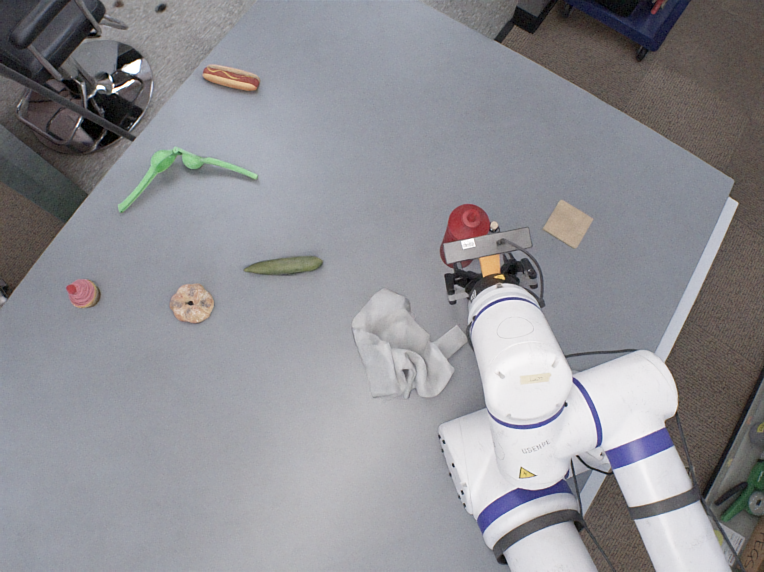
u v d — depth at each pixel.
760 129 2.176
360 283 1.181
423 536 1.049
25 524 1.046
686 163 1.258
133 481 1.073
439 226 1.214
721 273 2.011
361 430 1.102
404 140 1.269
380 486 1.074
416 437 1.098
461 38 1.344
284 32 1.349
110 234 1.210
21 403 1.111
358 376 1.130
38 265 1.191
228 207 1.226
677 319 1.163
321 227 1.214
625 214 1.223
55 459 1.082
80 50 2.252
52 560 1.029
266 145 1.266
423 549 1.042
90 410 1.109
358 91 1.303
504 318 0.640
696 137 2.162
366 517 1.058
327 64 1.324
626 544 1.763
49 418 1.104
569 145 1.267
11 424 1.099
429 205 1.227
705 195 1.237
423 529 1.052
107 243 1.204
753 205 2.085
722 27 2.314
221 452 1.090
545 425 0.628
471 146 1.265
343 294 1.174
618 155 1.262
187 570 1.029
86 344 1.145
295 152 1.261
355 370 1.133
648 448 0.638
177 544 1.042
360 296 1.173
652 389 0.660
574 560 0.711
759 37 2.304
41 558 1.030
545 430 0.631
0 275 2.007
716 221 1.220
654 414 0.660
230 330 1.154
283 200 1.230
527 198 1.232
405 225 1.215
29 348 1.142
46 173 1.289
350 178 1.244
